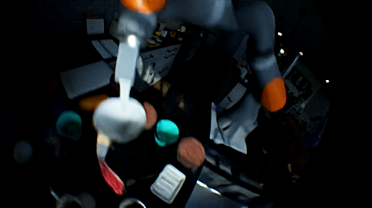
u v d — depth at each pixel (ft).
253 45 1.071
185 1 0.867
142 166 1.032
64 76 1.534
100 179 0.752
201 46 16.664
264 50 0.960
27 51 1.547
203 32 15.672
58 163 0.663
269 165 2.459
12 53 1.069
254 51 1.081
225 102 5.511
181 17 1.013
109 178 0.779
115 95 1.757
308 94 7.612
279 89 1.012
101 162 0.887
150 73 5.118
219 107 2.481
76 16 2.645
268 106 1.191
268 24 0.746
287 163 3.642
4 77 0.649
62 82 1.458
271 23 0.731
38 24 1.744
